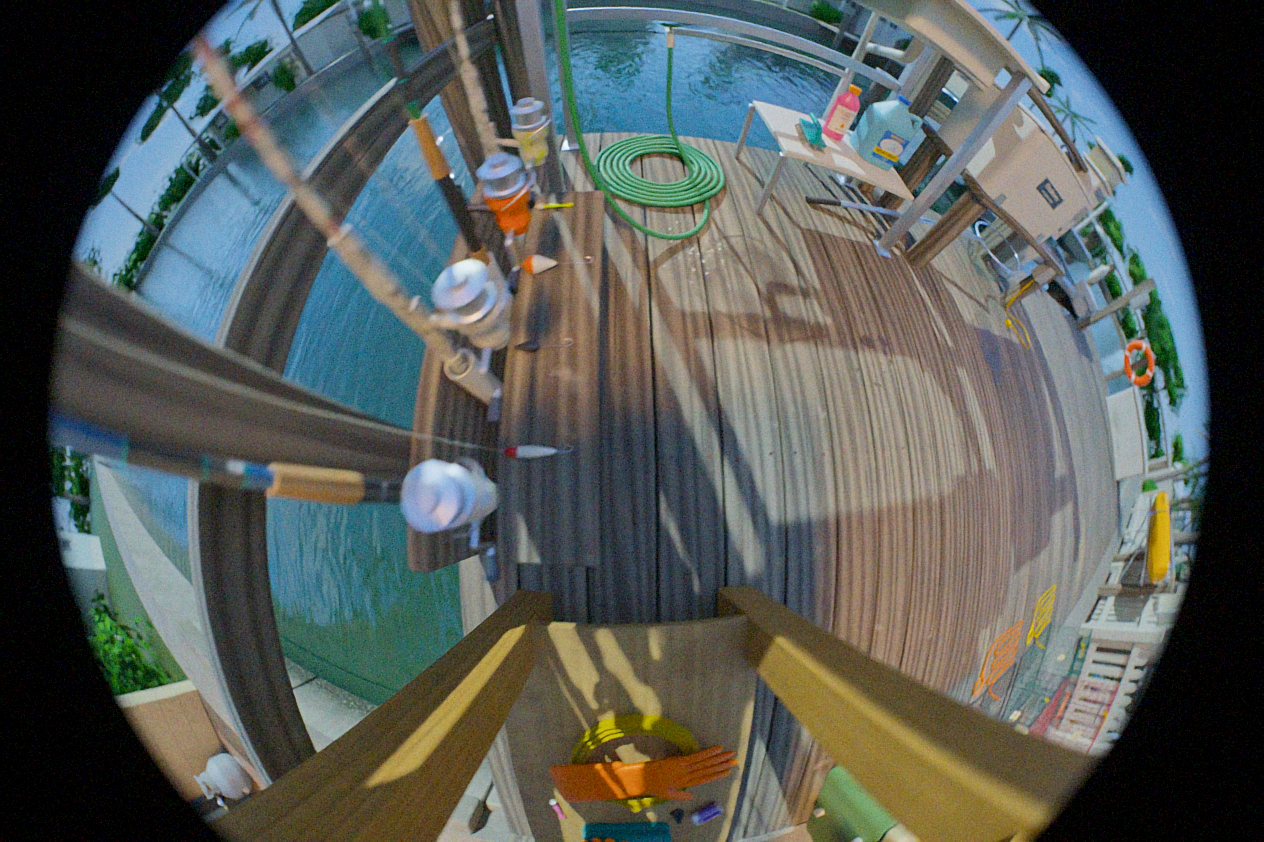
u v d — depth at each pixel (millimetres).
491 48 465
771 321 766
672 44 490
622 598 620
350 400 1266
